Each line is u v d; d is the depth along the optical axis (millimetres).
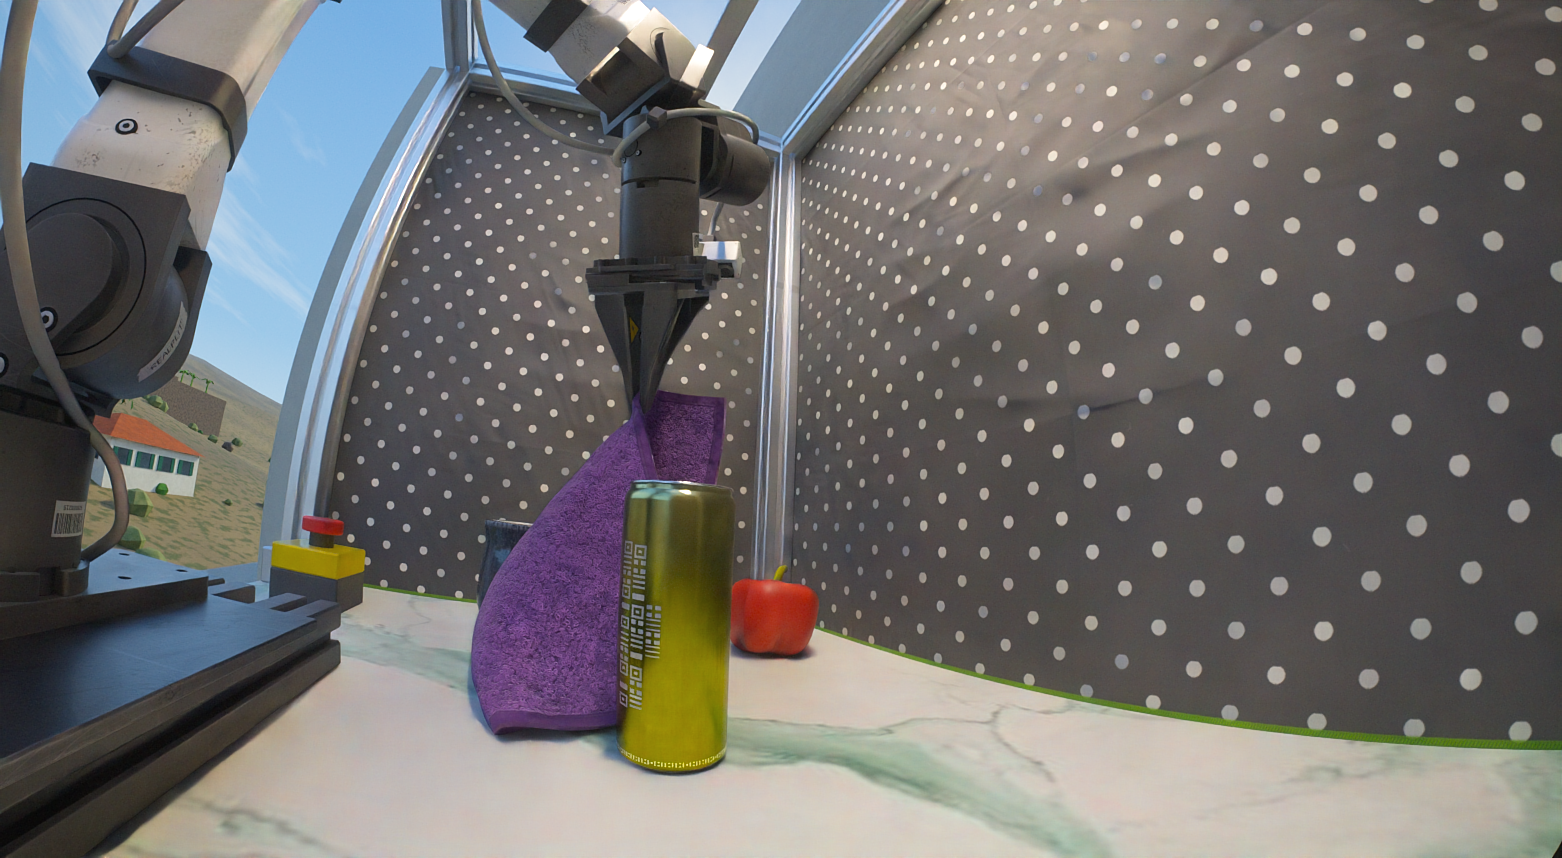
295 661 149
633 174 291
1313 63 124
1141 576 216
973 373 371
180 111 76
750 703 267
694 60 286
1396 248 103
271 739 101
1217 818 86
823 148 689
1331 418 134
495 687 188
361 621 282
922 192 457
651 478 275
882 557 436
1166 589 200
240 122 106
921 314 440
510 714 174
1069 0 278
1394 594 93
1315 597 126
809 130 700
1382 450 109
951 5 425
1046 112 312
